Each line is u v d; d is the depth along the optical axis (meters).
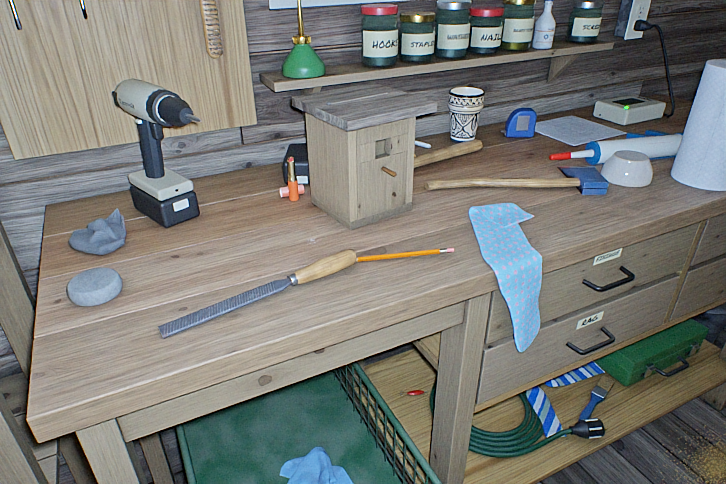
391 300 0.720
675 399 1.486
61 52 0.893
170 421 0.684
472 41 1.201
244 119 1.091
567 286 0.937
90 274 0.744
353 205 0.879
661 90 1.690
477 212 0.943
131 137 1.007
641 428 1.625
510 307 0.820
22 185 0.978
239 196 1.026
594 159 1.135
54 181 1.000
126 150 1.032
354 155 0.834
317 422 1.304
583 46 1.307
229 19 0.988
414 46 1.114
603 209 0.956
